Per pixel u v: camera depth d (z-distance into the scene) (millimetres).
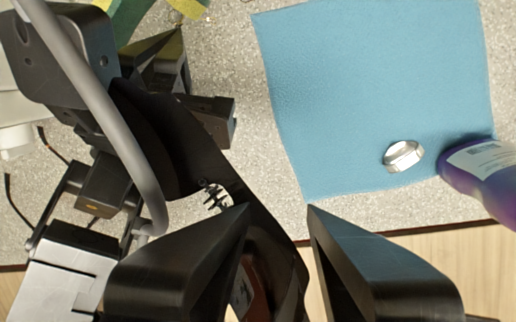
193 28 361
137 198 220
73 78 85
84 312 177
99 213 222
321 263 115
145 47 249
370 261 78
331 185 386
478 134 345
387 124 358
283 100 366
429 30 325
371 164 372
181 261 78
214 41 362
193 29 362
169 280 70
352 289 78
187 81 271
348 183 382
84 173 206
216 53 366
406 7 322
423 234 414
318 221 117
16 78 149
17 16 130
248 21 351
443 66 333
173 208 429
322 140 373
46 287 166
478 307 431
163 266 74
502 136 345
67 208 454
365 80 349
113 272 72
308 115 367
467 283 423
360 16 331
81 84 85
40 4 84
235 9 350
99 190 197
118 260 188
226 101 223
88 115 176
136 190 222
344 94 356
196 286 76
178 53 241
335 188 386
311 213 131
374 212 391
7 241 490
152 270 72
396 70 341
